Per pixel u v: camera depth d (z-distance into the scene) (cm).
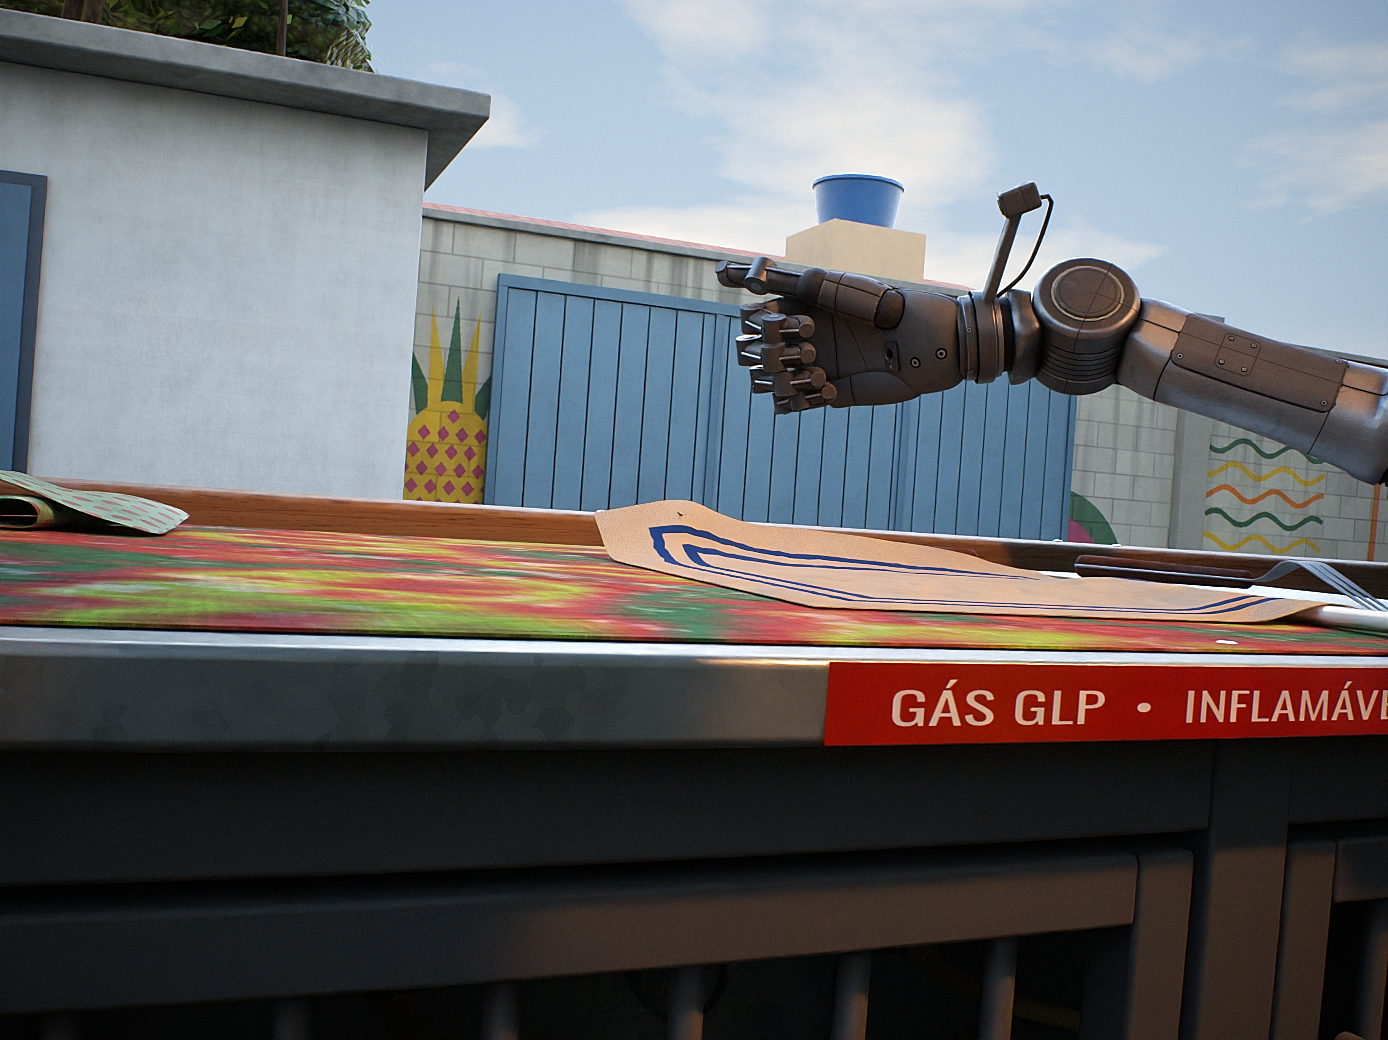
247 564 40.4
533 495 805.7
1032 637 33.3
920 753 30.3
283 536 61.2
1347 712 32.8
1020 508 952.8
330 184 519.0
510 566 49.4
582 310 813.8
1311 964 35.8
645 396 832.7
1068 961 91.4
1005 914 31.4
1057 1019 70.4
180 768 23.8
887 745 27.6
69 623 22.6
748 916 28.6
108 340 488.4
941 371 87.0
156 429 496.5
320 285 519.0
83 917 23.3
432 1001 73.3
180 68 469.9
